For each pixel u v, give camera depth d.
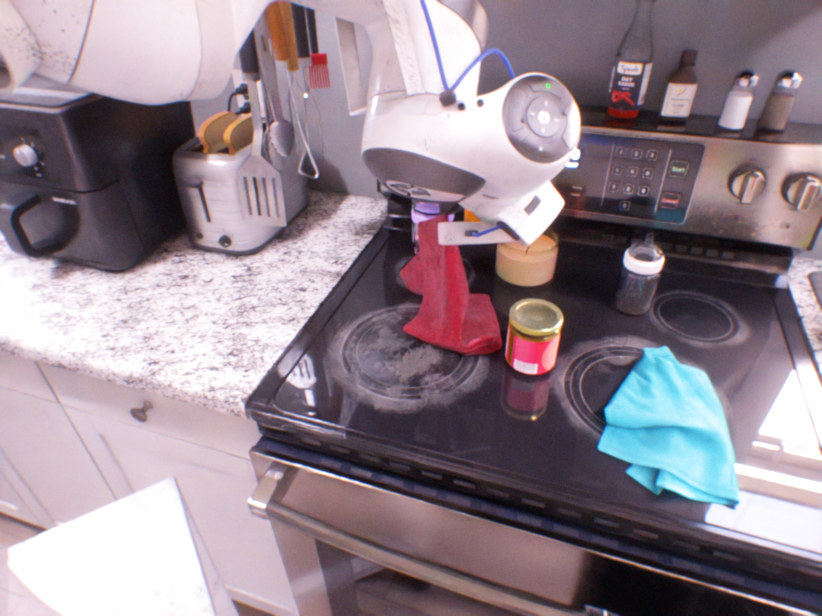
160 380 0.794
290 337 0.863
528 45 0.971
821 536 0.584
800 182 0.813
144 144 0.986
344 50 0.471
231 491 1.007
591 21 0.919
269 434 0.781
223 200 0.986
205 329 0.882
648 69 0.853
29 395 1.032
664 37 0.899
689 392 0.731
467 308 0.896
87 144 0.876
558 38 0.949
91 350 0.844
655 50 0.913
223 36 0.322
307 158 1.256
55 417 1.049
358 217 1.182
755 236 0.893
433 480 0.716
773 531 0.589
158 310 0.924
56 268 1.035
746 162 0.843
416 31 0.439
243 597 1.289
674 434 0.675
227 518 1.080
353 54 0.477
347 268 1.021
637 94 0.871
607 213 0.949
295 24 0.884
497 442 0.690
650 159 0.881
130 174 0.968
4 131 0.879
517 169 0.433
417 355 0.823
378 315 0.903
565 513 0.666
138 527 0.737
